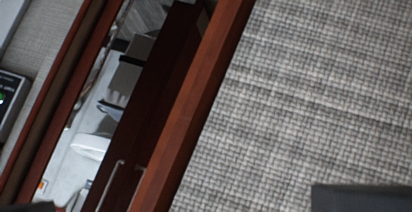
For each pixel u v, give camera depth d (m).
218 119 0.212
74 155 4.175
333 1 0.218
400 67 0.208
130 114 3.278
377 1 0.216
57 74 2.236
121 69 3.453
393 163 0.200
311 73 0.212
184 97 0.215
